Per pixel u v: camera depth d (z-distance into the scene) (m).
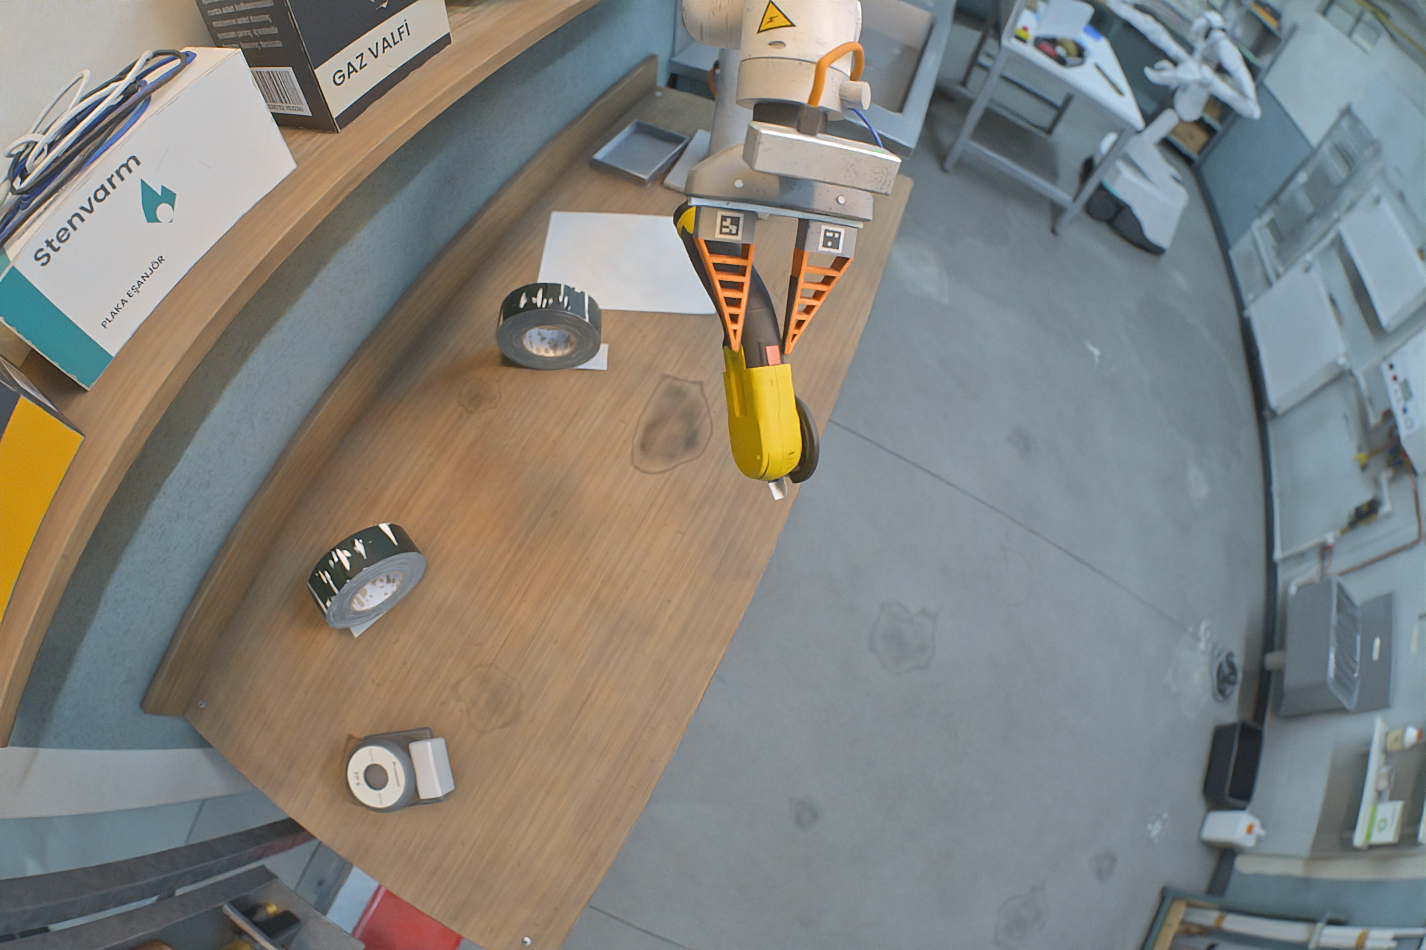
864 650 1.509
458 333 0.821
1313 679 0.896
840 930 1.217
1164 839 1.207
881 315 1.926
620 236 0.892
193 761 0.675
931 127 2.434
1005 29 1.497
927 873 1.266
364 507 0.722
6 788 0.317
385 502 0.725
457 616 0.675
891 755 1.400
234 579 0.640
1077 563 1.595
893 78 1.378
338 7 0.268
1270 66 1.444
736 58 0.692
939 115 2.494
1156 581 1.565
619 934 1.227
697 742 1.424
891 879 1.267
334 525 0.713
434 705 0.635
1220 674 1.380
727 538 0.714
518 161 0.838
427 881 0.556
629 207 0.919
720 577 0.697
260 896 0.622
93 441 0.253
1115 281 2.103
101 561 0.434
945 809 1.334
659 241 0.889
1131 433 1.787
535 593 0.687
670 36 1.033
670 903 1.262
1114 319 2.006
